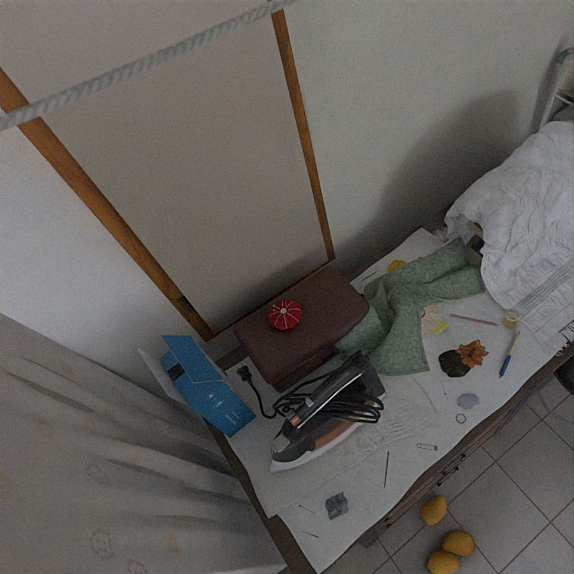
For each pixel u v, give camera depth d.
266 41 0.730
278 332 1.037
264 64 0.754
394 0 0.870
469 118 1.284
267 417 1.033
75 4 0.556
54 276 0.818
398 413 1.025
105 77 0.164
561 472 1.637
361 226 1.311
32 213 0.722
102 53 0.605
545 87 1.428
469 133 1.335
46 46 0.565
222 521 0.986
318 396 0.893
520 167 1.040
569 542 1.527
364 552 1.554
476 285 1.180
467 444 0.985
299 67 0.838
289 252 1.128
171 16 0.625
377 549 1.555
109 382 0.920
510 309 1.092
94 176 0.706
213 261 0.986
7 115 0.154
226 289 1.075
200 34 0.176
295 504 0.947
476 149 1.420
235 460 1.005
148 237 0.841
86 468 0.644
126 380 1.021
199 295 1.031
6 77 0.576
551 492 1.606
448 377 1.064
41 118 0.628
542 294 1.152
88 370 0.867
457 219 1.161
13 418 0.569
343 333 1.038
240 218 0.950
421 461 0.971
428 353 1.099
